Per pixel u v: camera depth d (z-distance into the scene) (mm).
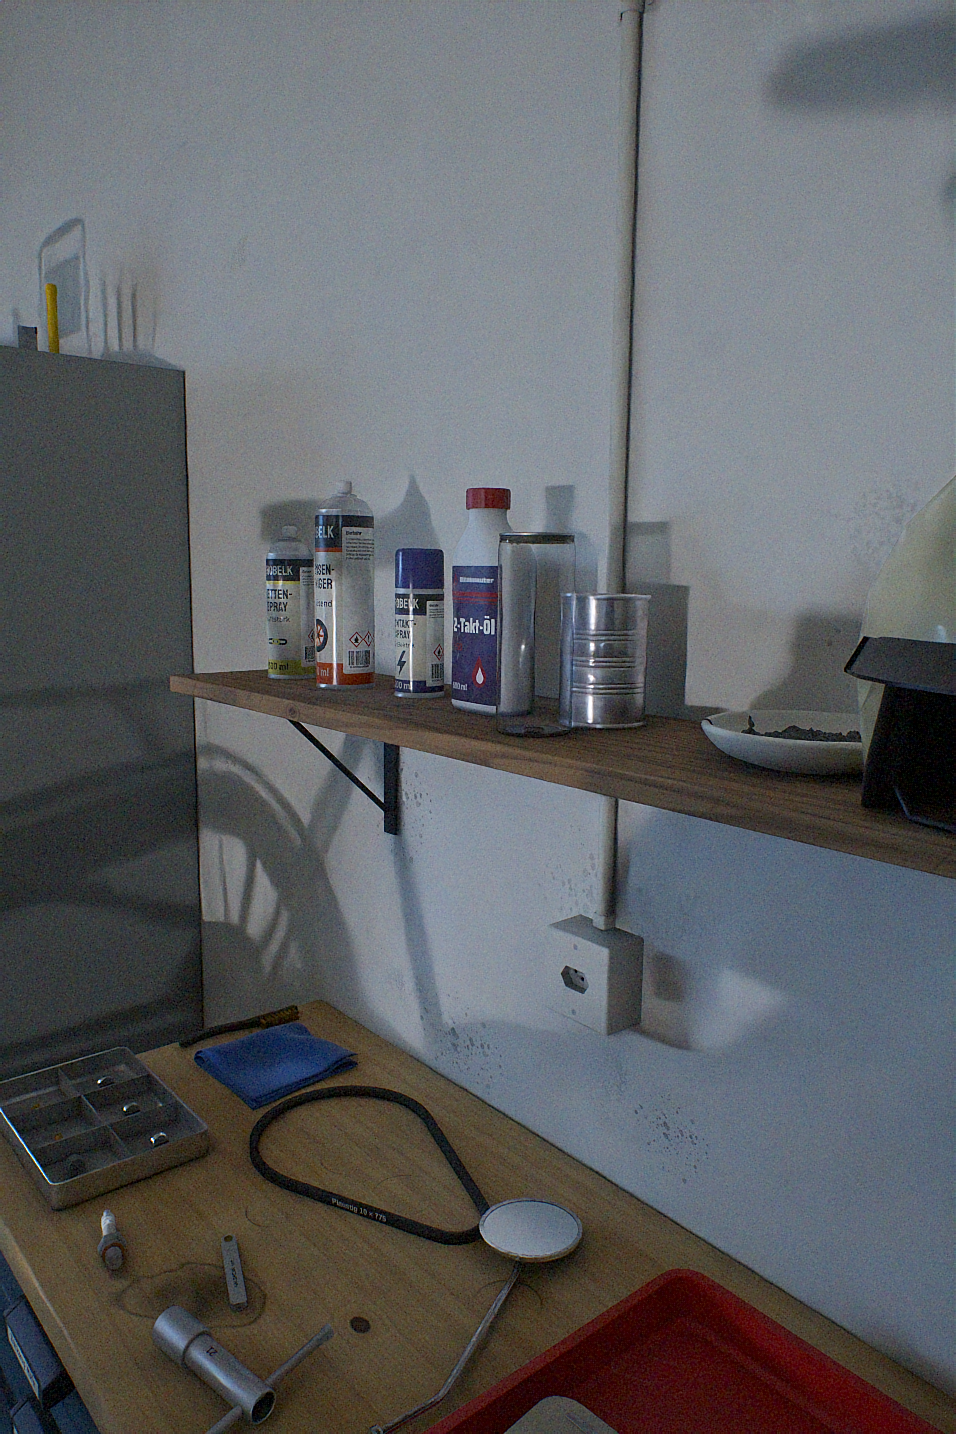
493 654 886
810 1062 834
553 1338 810
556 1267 893
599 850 977
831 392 770
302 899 1472
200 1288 861
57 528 1524
